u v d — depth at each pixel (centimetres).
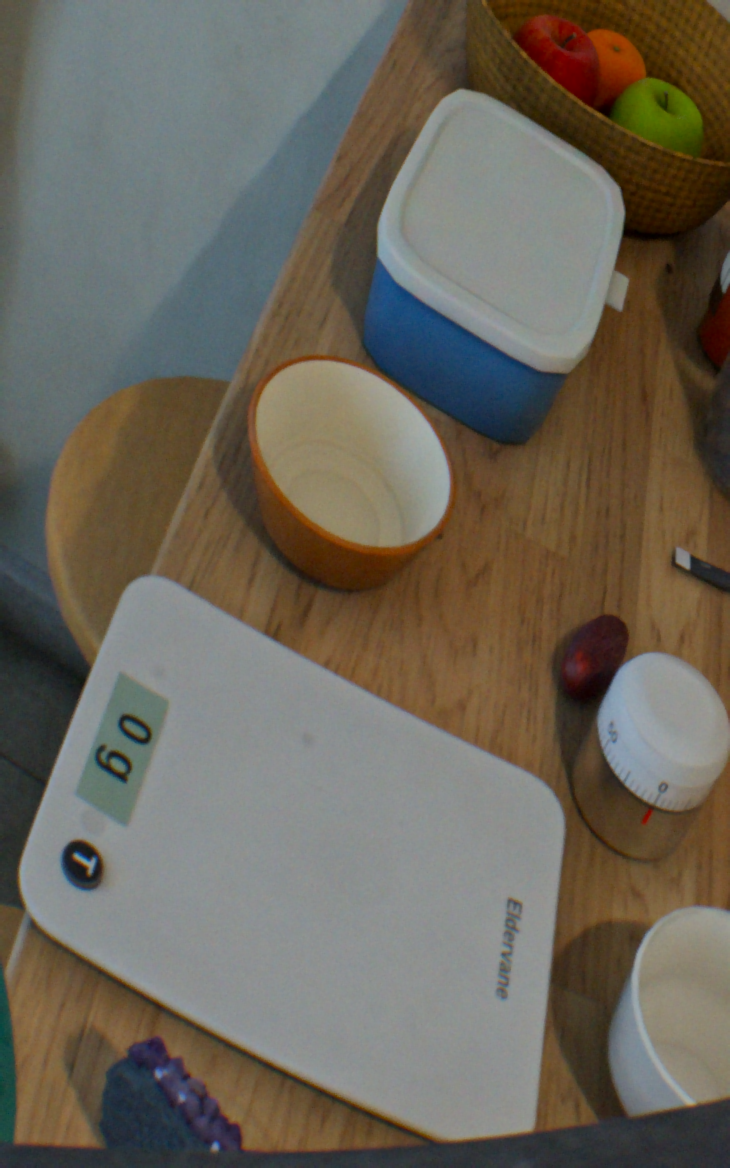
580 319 78.3
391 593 65.8
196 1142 34.0
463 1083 47.0
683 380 91.8
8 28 121.2
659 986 54.2
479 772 58.6
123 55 122.3
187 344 134.3
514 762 62.4
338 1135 44.2
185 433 102.6
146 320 133.4
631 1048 48.3
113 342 134.5
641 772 59.4
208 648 55.2
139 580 55.4
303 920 48.5
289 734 54.5
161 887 45.8
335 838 52.1
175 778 49.7
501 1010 50.3
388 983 48.5
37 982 41.3
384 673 62.0
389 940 50.0
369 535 66.6
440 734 58.9
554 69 98.2
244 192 127.6
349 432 69.3
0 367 136.4
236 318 133.0
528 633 68.8
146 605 54.8
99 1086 39.9
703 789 60.5
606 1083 52.1
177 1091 34.6
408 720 58.5
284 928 47.7
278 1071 44.8
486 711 63.7
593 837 61.5
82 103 124.2
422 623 65.5
